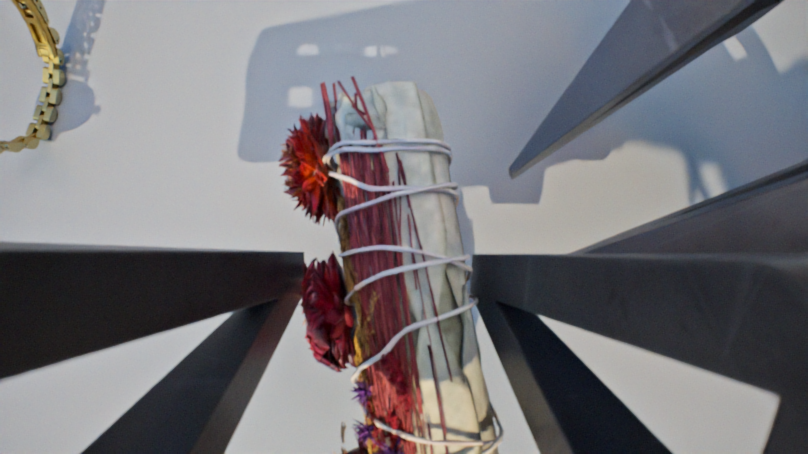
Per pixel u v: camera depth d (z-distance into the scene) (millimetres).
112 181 154
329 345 86
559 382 68
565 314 59
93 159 155
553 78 178
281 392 150
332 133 91
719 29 86
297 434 149
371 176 85
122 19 163
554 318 62
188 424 59
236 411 69
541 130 82
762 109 186
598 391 67
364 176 85
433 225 85
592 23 184
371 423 81
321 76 168
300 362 152
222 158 160
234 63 165
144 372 147
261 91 165
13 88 155
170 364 148
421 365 80
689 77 185
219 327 77
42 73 157
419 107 89
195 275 55
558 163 173
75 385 144
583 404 64
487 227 166
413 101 89
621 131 178
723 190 179
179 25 165
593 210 172
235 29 167
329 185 101
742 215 68
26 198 151
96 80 159
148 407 62
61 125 155
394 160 86
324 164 97
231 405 67
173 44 164
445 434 77
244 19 168
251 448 147
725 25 86
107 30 162
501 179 170
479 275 97
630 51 72
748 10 86
